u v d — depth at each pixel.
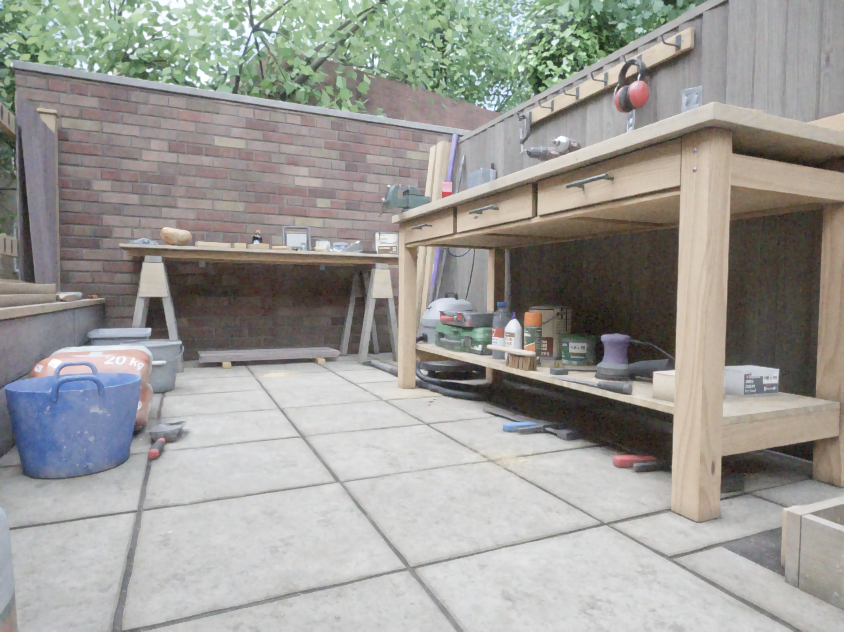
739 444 1.187
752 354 1.665
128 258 3.485
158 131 3.529
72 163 3.336
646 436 1.820
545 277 2.615
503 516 1.155
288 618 0.788
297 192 3.920
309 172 3.953
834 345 1.355
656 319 2.003
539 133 2.654
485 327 2.334
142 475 1.387
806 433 1.289
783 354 1.578
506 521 1.130
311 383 2.803
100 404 1.368
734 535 1.073
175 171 3.580
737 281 1.712
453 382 2.689
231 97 3.693
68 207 3.337
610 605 0.828
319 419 2.016
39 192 2.702
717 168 1.106
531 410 2.203
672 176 1.181
